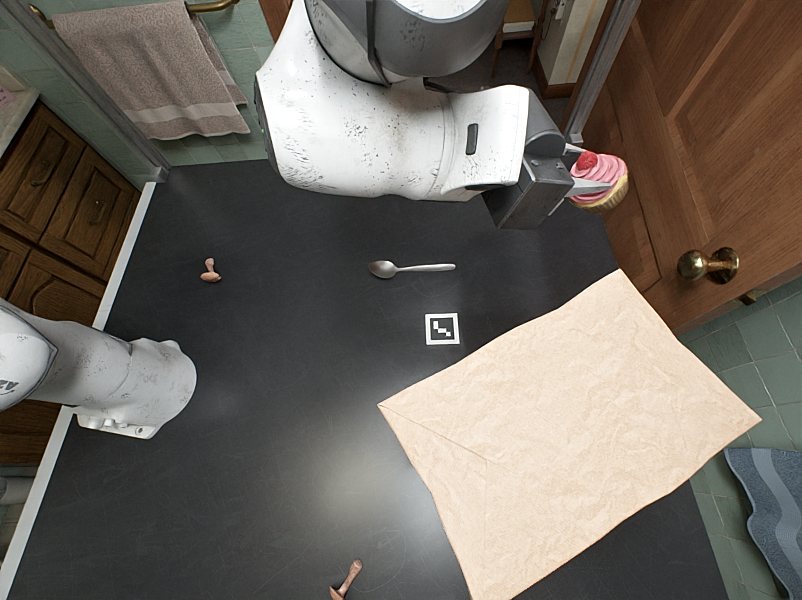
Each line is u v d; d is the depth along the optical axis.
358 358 0.667
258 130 1.329
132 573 0.545
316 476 0.585
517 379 0.280
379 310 0.706
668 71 0.745
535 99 0.302
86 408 0.557
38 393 0.429
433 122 0.259
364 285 0.733
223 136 1.346
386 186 0.275
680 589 0.491
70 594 0.540
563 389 0.274
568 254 0.729
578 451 0.257
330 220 0.812
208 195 0.872
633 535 0.521
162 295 0.758
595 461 0.253
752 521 0.810
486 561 0.233
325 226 0.806
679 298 0.691
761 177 0.526
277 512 0.567
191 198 0.872
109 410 0.554
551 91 2.120
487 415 0.270
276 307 0.726
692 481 1.134
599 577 0.503
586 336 0.291
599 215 0.765
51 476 0.615
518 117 0.233
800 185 0.465
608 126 1.009
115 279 0.788
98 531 0.574
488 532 0.240
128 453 0.623
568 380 0.277
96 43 0.956
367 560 0.531
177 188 0.890
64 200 1.228
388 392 0.635
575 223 0.761
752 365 0.899
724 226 0.596
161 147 1.380
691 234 0.663
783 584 0.776
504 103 0.232
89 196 1.326
